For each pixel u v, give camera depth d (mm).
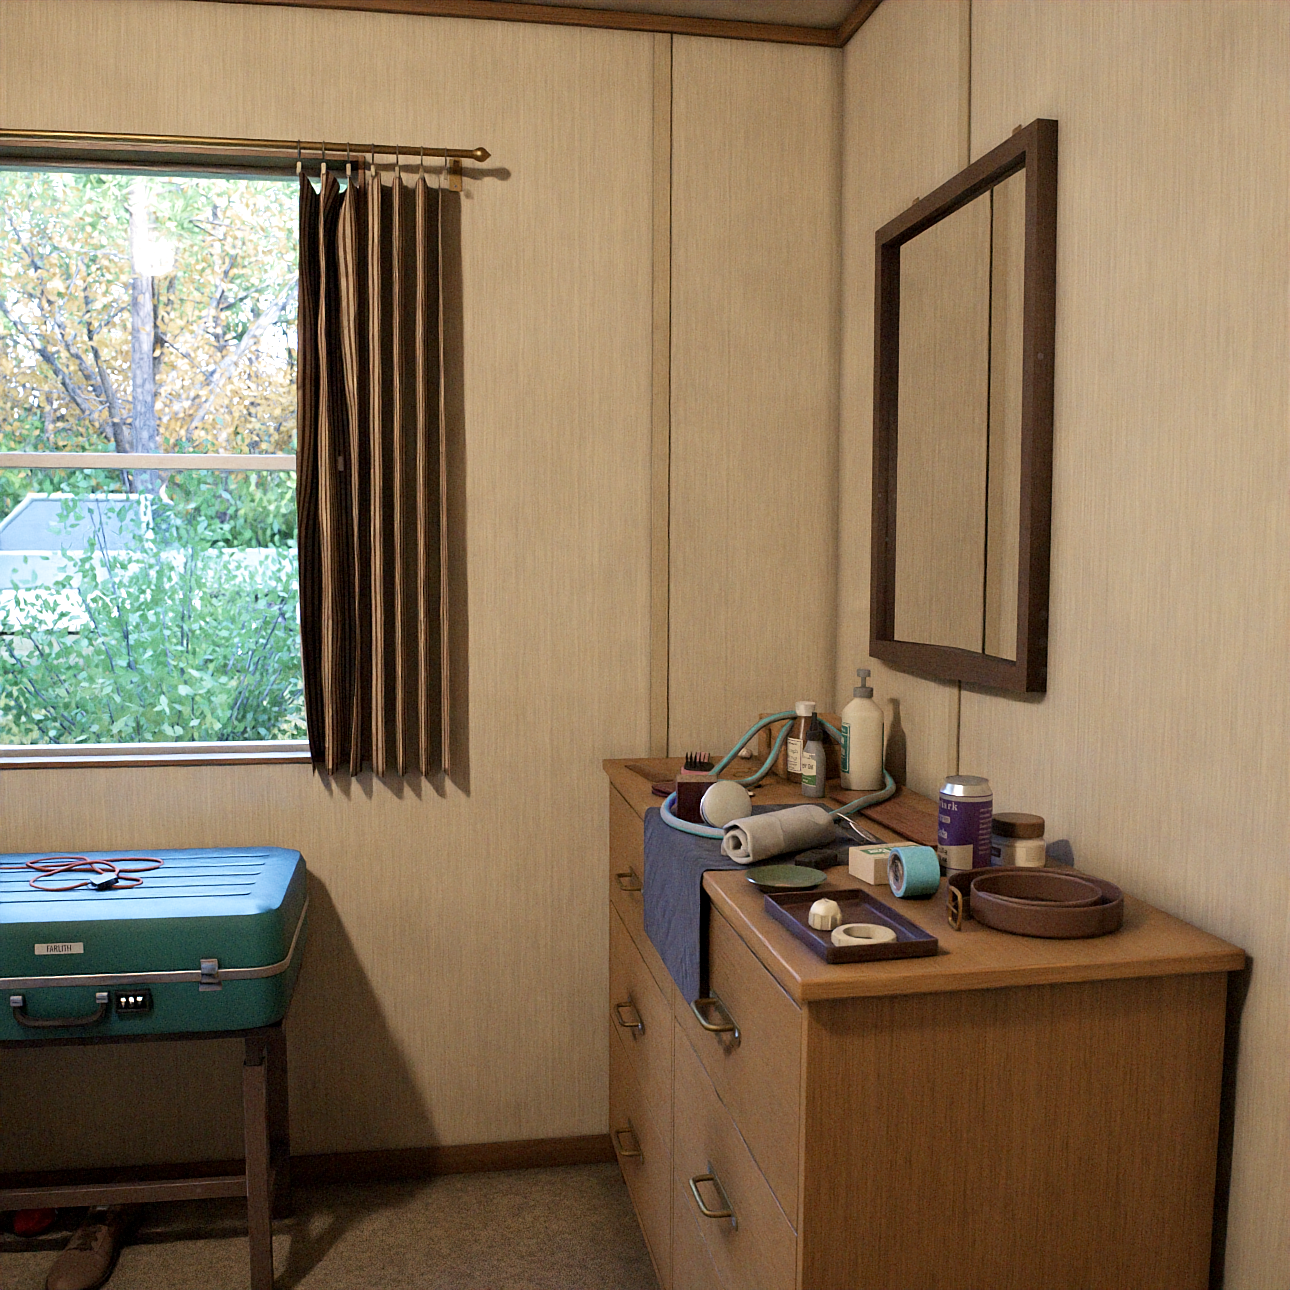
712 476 2484
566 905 2495
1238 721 1286
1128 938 1297
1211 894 1331
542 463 2422
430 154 2264
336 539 2361
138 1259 2158
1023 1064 1232
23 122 2207
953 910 1327
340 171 2371
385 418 2362
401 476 2320
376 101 2316
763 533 2511
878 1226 1217
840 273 2500
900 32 2168
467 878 2455
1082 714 1597
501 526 2417
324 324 2255
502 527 2417
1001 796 1825
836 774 2248
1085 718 1590
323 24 2288
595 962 2514
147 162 2306
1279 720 1222
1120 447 1502
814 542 2532
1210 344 1324
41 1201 2087
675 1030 1814
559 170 2386
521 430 2410
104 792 2320
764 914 1387
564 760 2473
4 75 2195
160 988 1877
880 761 2124
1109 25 1504
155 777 2334
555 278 2400
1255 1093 1256
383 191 2330
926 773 2100
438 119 2338
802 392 2504
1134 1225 1270
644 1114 2079
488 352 2388
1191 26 1341
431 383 2373
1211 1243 1325
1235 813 1291
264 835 2379
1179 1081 1266
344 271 2273
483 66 2346
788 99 2455
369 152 2247
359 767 2377
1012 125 1762
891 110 2217
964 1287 1240
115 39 2225
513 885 2473
